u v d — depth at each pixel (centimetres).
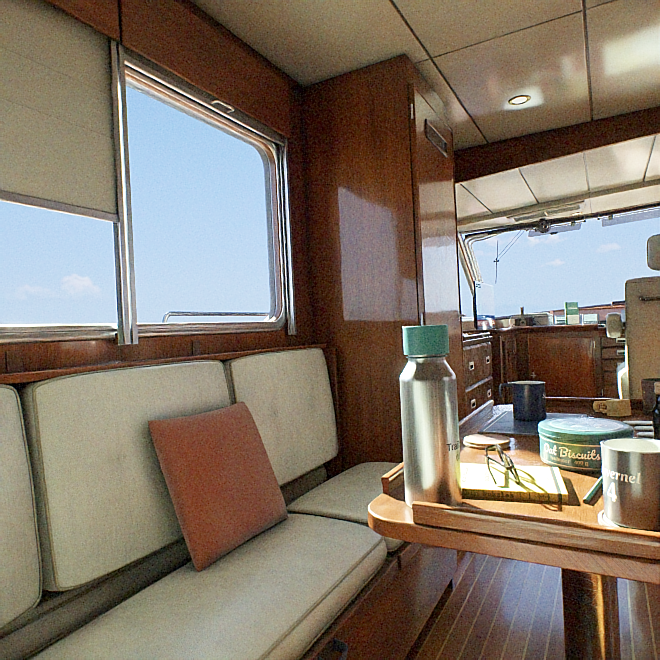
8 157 105.7
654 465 57.1
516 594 179.1
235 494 121.3
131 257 130.7
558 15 175.8
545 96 239.2
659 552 52.1
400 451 199.8
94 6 122.2
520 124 271.9
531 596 177.4
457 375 233.7
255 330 181.6
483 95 235.0
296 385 178.4
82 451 106.3
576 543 55.9
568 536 56.2
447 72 211.9
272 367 169.1
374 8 167.0
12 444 95.4
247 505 123.4
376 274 203.1
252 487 127.0
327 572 109.7
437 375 68.0
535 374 439.3
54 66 116.3
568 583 98.4
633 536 53.0
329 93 211.7
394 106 197.7
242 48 182.1
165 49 141.9
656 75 223.5
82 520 104.1
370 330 205.0
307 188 218.0
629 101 249.3
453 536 62.3
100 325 126.1
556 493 70.2
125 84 131.4
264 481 132.1
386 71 199.0
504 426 119.7
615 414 126.6
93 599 113.4
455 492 68.5
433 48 193.0
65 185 116.7
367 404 206.4
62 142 116.5
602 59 207.3
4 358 106.2
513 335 446.2
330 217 212.8
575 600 97.1
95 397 110.8
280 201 199.0
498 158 296.5
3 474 92.3
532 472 80.0
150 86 145.1
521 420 125.9
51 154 114.0
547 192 358.6
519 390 125.6
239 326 173.9
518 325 454.1
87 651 84.1
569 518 64.1
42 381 103.9
